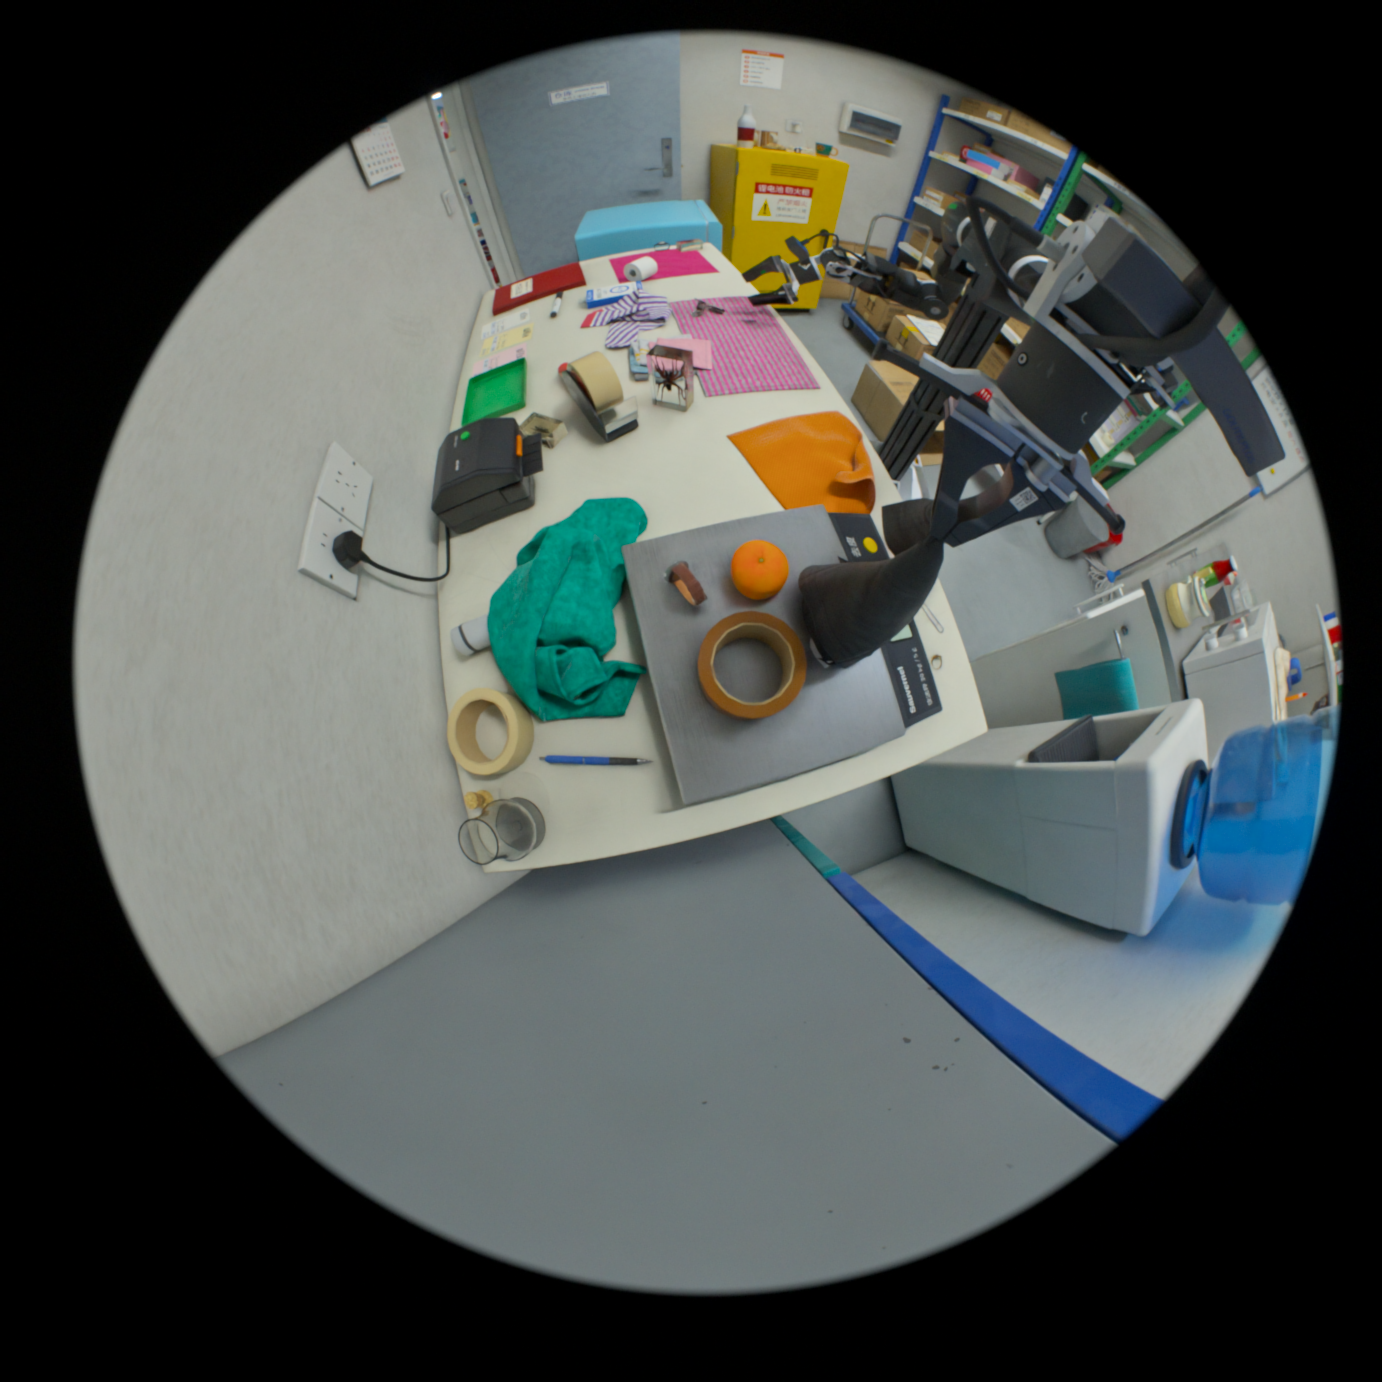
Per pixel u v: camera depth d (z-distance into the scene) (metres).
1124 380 0.093
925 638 0.490
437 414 0.522
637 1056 0.119
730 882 0.352
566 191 0.772
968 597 1.364
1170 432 0.652
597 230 0.715
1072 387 0.086
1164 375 0.072
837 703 0.414
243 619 0.155
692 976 0.193
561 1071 0.106
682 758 0.400
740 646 0.424
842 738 0.406
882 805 1.206
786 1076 0.093
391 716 0.348
